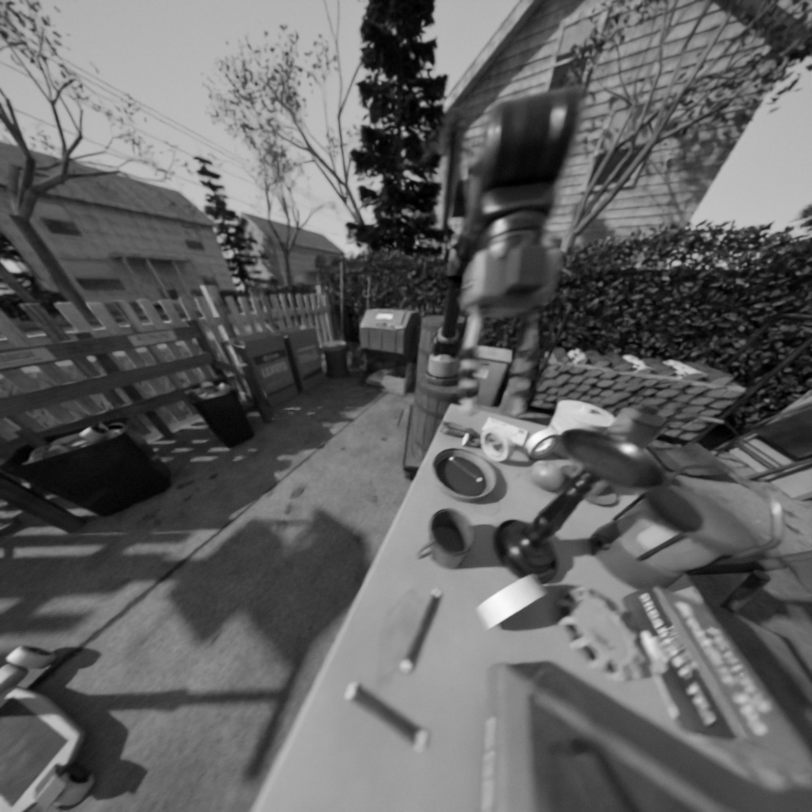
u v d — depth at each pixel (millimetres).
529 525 371
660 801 171
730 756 223
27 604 816
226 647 730
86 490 1025
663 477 214
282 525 1116
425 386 1045
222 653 718
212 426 1485
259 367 1951
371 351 2461
